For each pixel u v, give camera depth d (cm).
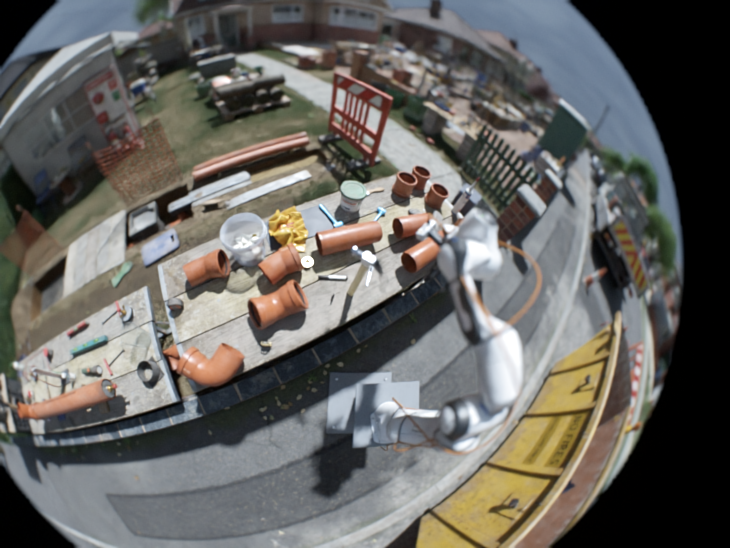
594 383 60.2
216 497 97.0
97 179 253.6
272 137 287.5
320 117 323.4
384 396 95.9
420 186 133.3
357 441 84.9
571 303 183.5
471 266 43.5
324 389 147.4
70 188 227.8
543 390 124.4
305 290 100.0
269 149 250.4
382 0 589.0
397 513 92.9
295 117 320.0
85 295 163.1
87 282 170.3
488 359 35.1
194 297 95.4
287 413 137.8
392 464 118.1
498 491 61.5
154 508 75.7
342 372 153.8
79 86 136.3
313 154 284.4
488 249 44.3
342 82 208.3
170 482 96.2
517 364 30.6
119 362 86.0
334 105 247.3
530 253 218.6
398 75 453.2
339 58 528.4
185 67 632.9
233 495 100.3
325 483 111.3
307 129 300.5
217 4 460.4
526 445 83.4
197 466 109.2
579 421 49.8
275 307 84.7
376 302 98.7
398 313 122.7
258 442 125.5
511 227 138.5
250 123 307.4
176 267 101.9
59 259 180.3
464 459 113.1
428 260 98.1
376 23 768.5
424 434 47.5
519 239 228.2
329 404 141.2
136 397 79.1
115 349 88.9
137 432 78.6
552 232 247.7
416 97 333.9
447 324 172.8
